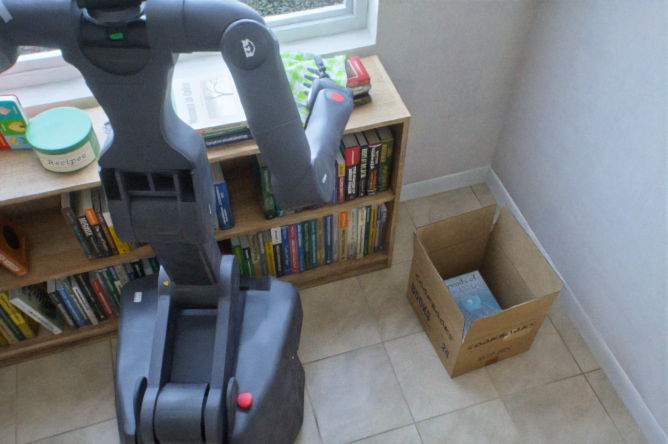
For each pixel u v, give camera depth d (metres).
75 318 2.189
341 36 2.066
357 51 2.043
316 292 2.409
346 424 2.095
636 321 1.993
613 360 2.151
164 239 1.434
